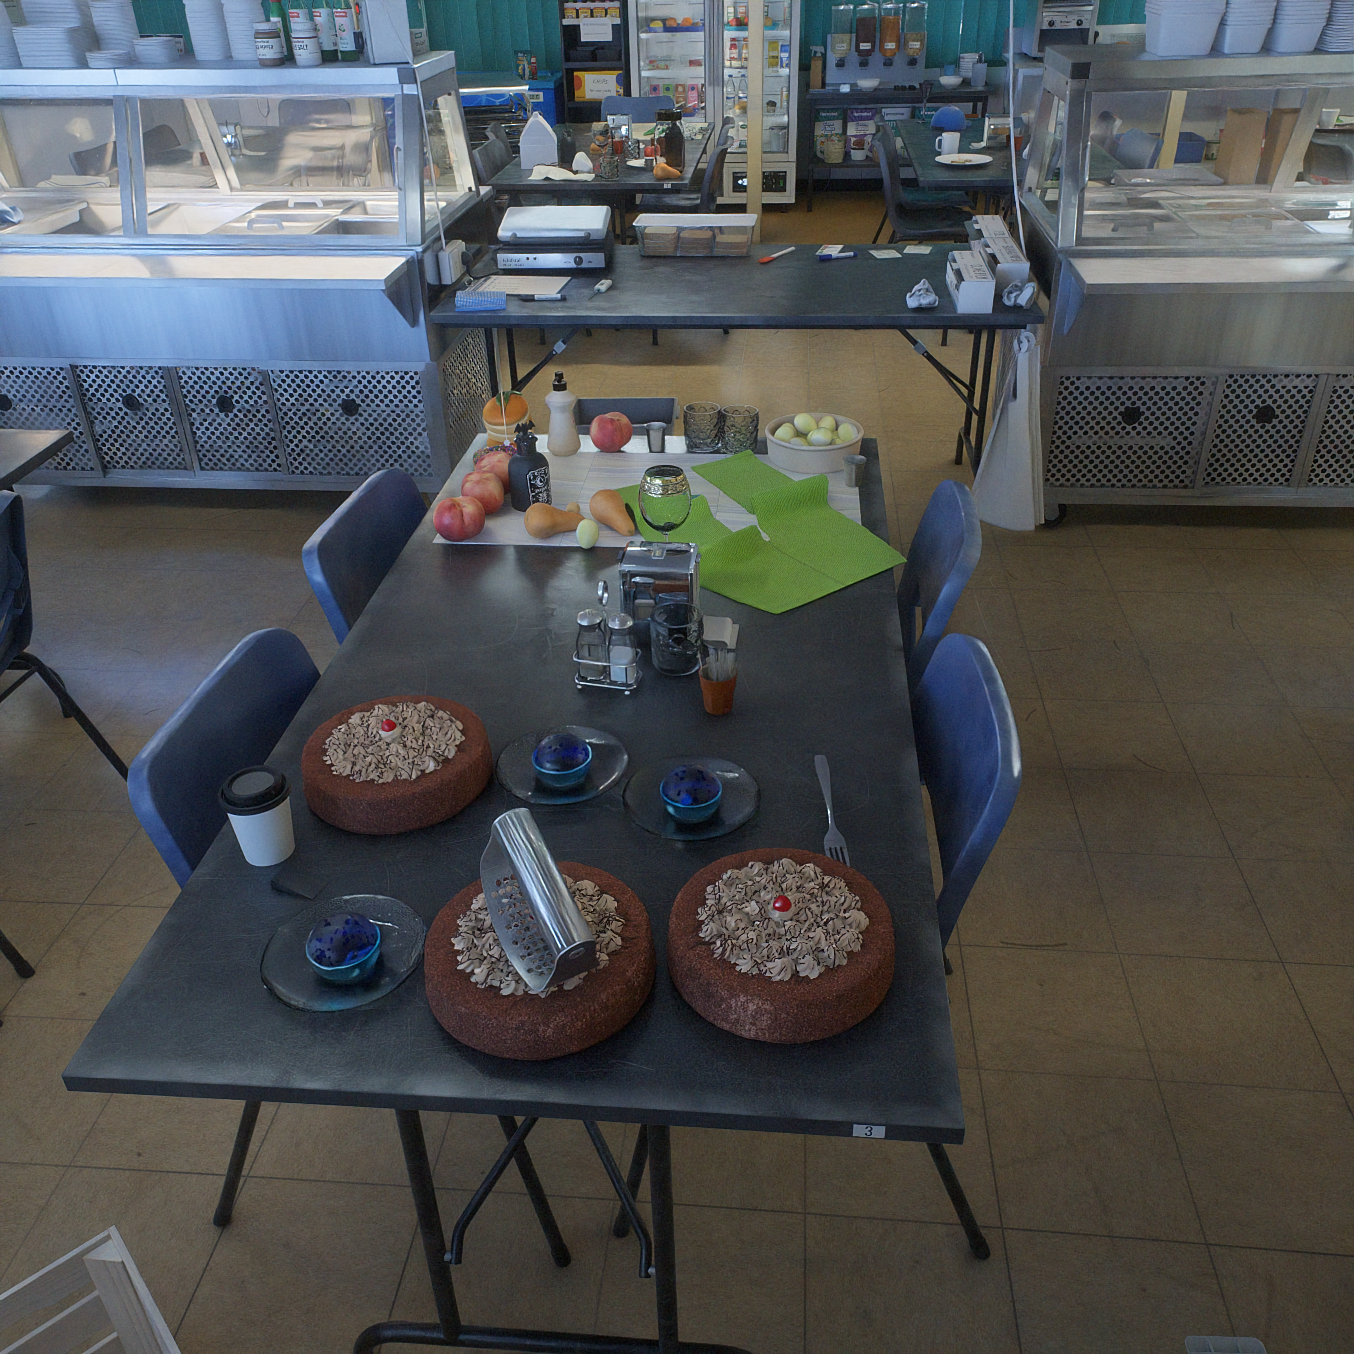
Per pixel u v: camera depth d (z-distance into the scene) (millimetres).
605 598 1766
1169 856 2583
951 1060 1219
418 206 3589
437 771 1556
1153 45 3408
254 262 3568
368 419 4330
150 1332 1658
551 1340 1573
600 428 2584
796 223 7977
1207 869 2546
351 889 1456
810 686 1816
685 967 1267
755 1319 1754
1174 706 3066
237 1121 2065
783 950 1267
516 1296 1792
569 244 3985
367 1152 2006
